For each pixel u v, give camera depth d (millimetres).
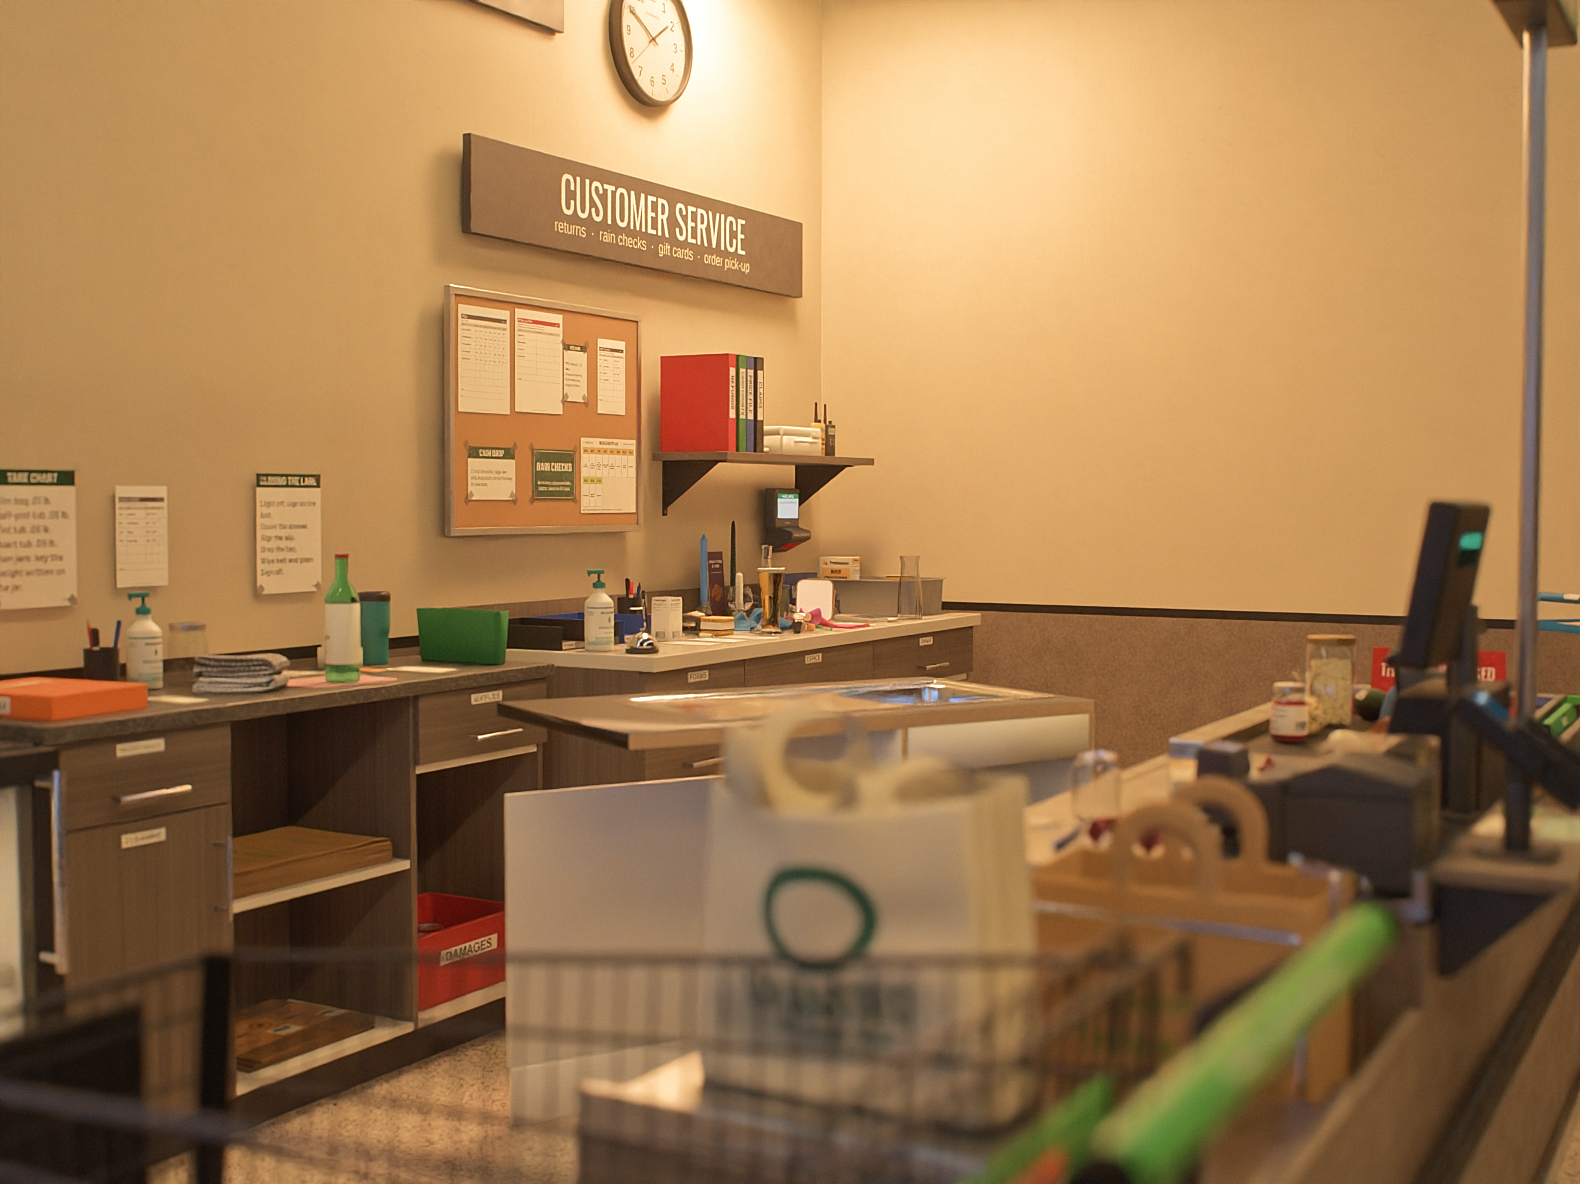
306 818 4252
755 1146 1422
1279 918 1799
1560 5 2696
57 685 3454
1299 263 5719
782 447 5829
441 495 4779
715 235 5825
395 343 4607
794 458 5823
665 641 4907
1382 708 3486
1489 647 5484
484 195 4814
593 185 5240
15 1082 1464
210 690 3746
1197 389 5898
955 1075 1616
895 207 6401
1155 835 2244
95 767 3305
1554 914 3075
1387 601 5630
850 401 6520
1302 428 5737
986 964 1344
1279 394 5768
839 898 1623
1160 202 5932
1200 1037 1268
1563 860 2025
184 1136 1076
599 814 3874
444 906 4624
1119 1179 733
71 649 3765
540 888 3809
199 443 4053
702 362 5526
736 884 1697
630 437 5466
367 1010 1576
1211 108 5835
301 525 4327
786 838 1621
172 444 3986
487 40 4887
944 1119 1008
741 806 1667
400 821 4110
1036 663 6210
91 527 3801
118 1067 1556
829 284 6542
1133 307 5992
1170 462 5953
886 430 6455
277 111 4228
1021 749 3758
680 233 5647
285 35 4241
